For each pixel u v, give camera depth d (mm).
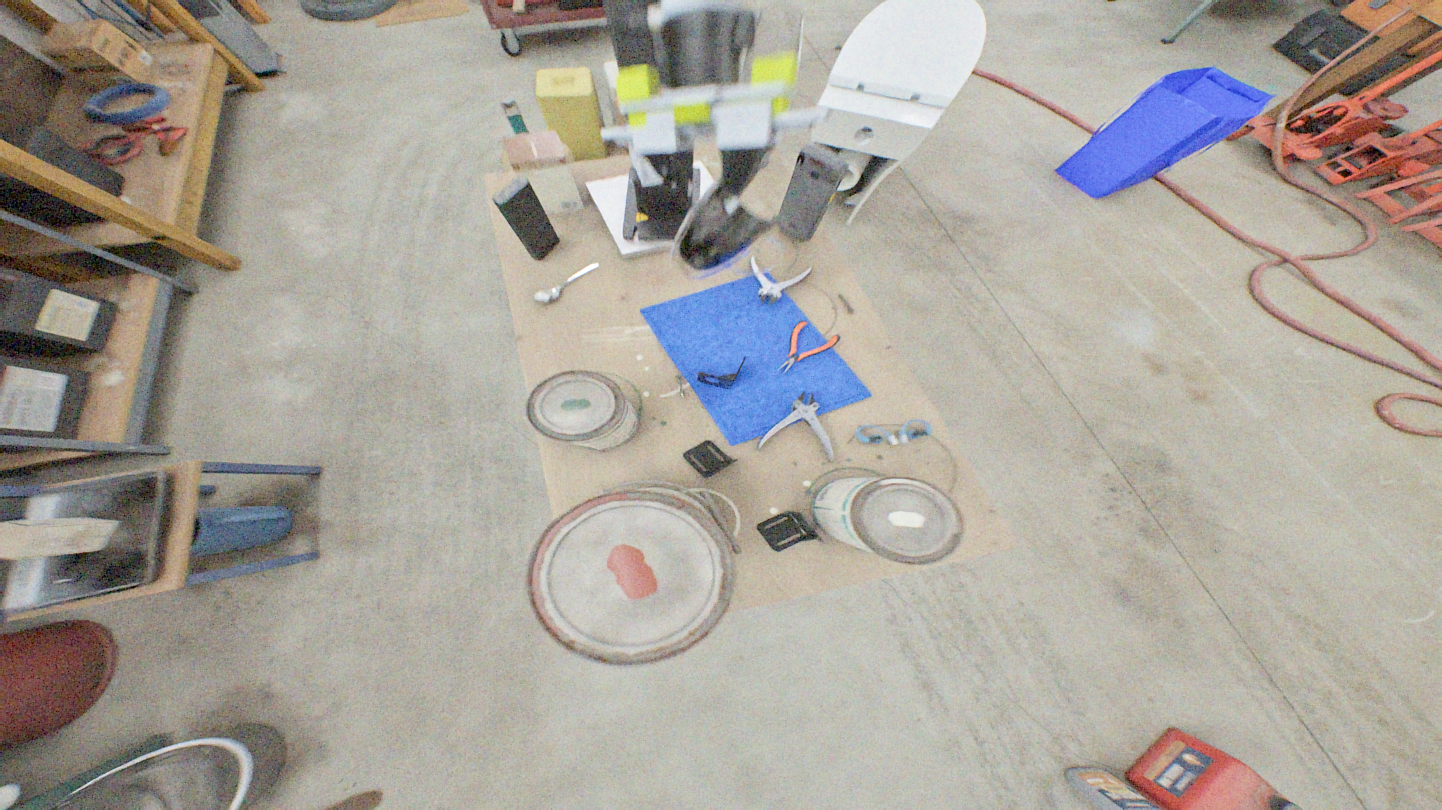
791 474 491
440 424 1267
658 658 262
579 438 388
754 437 504
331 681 1009
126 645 1039
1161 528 1152
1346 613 1067
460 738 966
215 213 1603
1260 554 1123
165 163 1408
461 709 987
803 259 616
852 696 998
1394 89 1705
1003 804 920
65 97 1544
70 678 948
